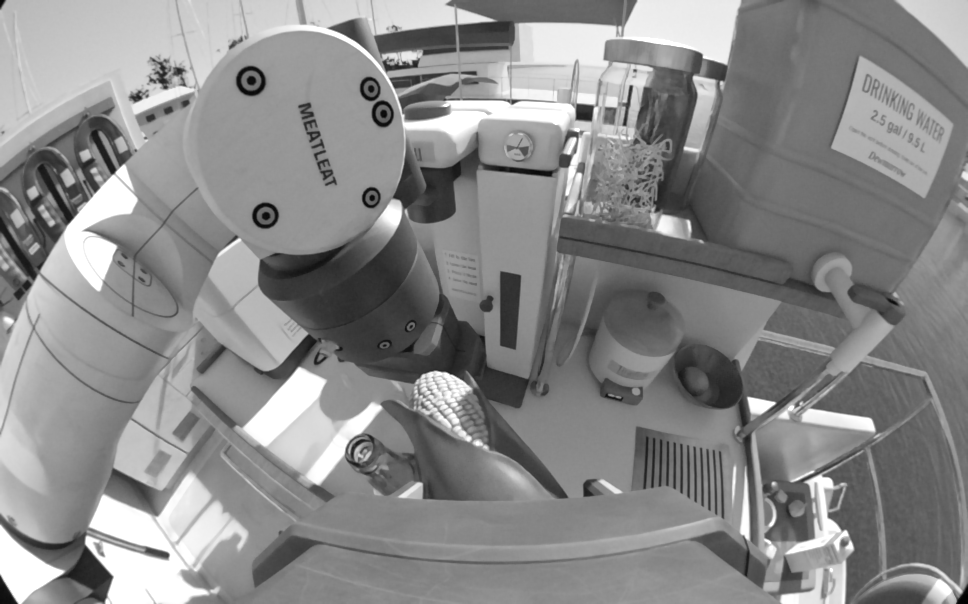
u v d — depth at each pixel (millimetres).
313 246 80
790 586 391
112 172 745
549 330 364
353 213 86
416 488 109
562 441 415
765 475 824
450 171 278
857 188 134
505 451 117
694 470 356
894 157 100
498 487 102
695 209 296
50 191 467
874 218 136
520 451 121
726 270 221
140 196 82
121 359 58
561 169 264
